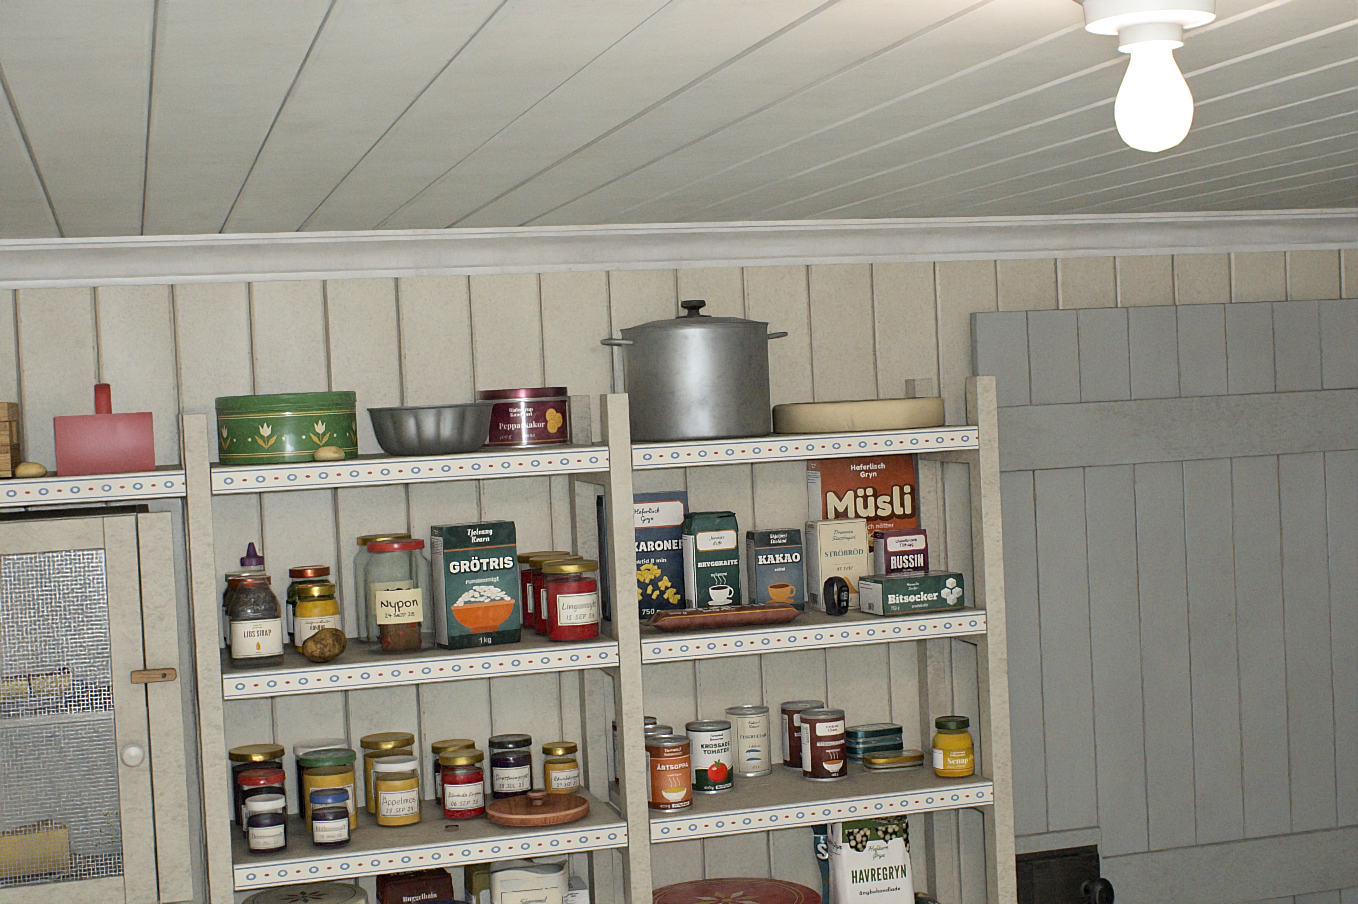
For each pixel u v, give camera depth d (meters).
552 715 3.253
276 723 3.127
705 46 1.565
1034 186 2.884
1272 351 3.372
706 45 1.561
